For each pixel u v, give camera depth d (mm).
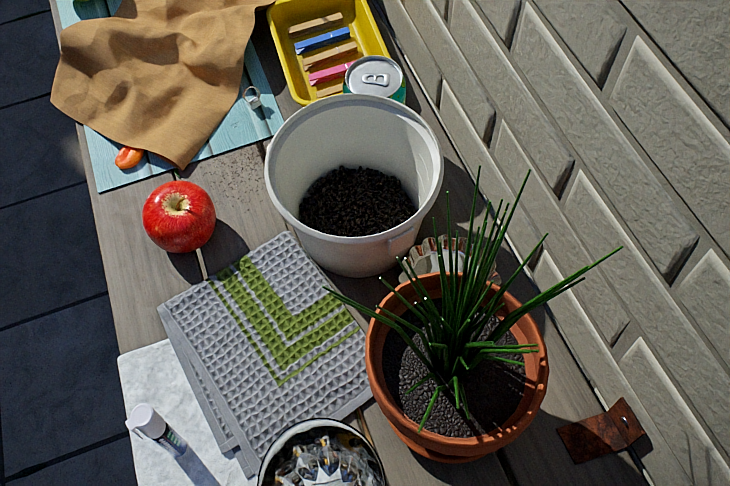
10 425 1499
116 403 1496
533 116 620
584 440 664
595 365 676
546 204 661
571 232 631
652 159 472
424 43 853
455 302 560
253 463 677
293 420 691
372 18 911
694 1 390
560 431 670
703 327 485
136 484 1412
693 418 545
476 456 646
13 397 1528
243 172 856
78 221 1736
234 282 771
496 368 601
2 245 1724
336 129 773
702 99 413
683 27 404
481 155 779
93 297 1629
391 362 613
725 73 385
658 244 501
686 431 557
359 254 698
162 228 757
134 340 760
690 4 393
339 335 730
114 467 1432
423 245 767
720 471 532
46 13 2123
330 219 784
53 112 1924
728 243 430
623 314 591
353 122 767
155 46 932
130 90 902
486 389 593
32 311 1625
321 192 806
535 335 586
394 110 737
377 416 694
